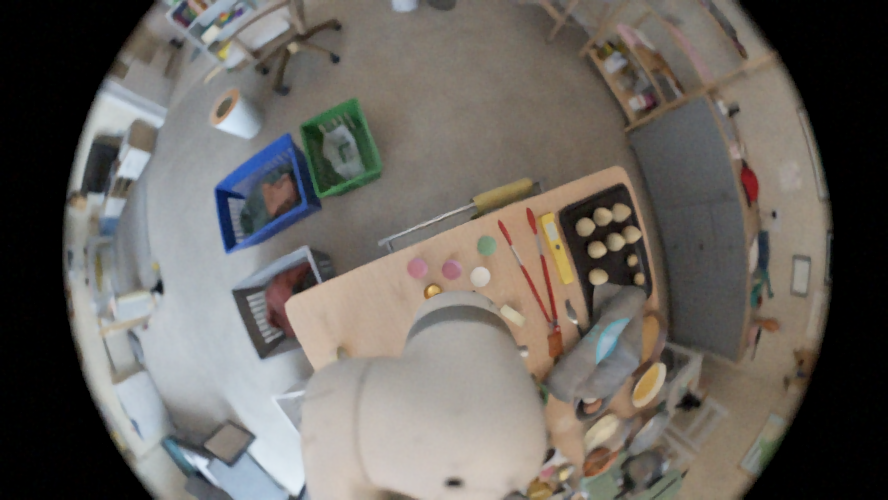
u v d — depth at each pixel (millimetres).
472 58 1194
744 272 558
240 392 1155
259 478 1002
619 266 494
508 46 1204
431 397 81
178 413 1070
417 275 459
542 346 488
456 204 1216
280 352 940
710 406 691
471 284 473
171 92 935
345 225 1184
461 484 56
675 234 1081
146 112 631
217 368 1136
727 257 684
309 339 456
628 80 1056
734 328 634
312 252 973
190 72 978
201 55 976
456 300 184
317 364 458
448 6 1127
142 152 778
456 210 522
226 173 1112
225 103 845
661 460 364
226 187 922
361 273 459
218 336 1136
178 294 1092
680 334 1165
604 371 438
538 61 1220
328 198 1173
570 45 1231
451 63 1187
